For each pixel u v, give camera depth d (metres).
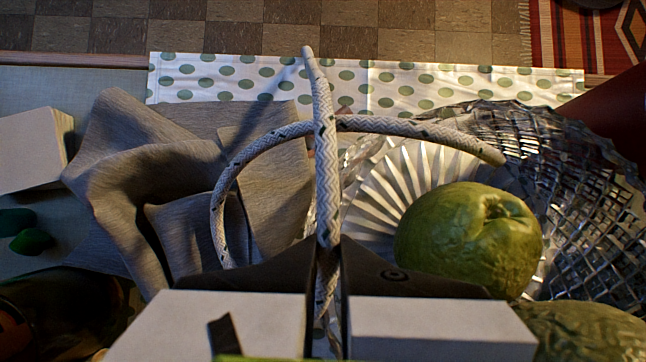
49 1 1.047
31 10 1.044
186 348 0.052
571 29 1.048
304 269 0.082
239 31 1.043
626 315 0.117
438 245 0.151
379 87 0.249
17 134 0.229
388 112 0.247
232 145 0.211
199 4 1.050
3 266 0.236
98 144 0.228
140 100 0.248
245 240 0.215
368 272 0.080
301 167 0.221
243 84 0.248
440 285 0.071
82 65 0.250
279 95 0.248
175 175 0.209
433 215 0.159
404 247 0.174
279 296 0.065
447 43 1.045
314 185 0.242
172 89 0.247
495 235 0.138
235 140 0.215
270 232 0.202
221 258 0.202
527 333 0.054
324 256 0.118
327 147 0.112
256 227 0.197
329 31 1.045
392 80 0.249
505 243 0.136
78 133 0.245
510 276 0.139
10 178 0.226
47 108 0.231
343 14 1.051
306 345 0.070
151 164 0.192
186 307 0.062
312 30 1.045
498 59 1.042
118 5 1.047
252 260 0.215
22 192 0.241
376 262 0.088
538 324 0.124
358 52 1.040
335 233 0.111
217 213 0.197
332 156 0.112
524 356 0.053
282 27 1.045
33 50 1.033
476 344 0.053
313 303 0.095
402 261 0.177
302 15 1.049
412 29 1.048
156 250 0.232
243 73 0.249
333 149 0.113
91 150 0.228
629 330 0.109
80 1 1.048
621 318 0.115
